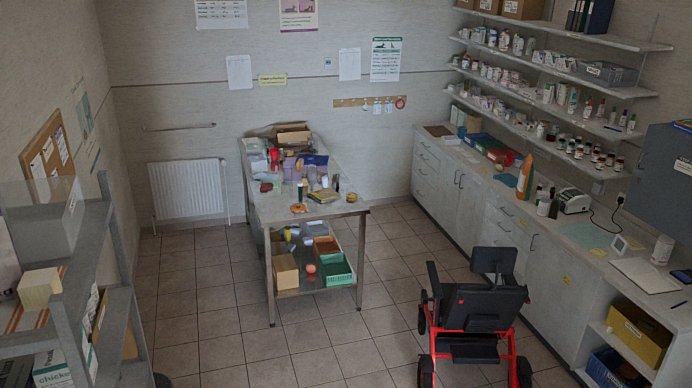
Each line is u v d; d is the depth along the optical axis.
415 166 5.047
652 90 2.846
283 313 3.643
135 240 4.275
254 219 4.424
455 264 4.273
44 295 1.113
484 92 4.542
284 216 3.160
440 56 4.704
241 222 4.840
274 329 3.486
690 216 2.411
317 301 3.779
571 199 3.225
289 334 3.445
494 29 4.006
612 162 3.101
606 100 3.178
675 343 2.337
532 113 3.909
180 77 4.077
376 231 4.749
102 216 1.521
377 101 4.670
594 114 3.264
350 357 3.263
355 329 3.508
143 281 3.946
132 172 4.307
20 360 1.333
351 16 4.280
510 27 4.058
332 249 4.007
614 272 2.679
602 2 2.949
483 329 2.743
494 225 3.737
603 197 3.292
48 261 1.297
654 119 2.854
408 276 4.099
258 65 4.227
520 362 2.835
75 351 1.069
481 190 3.862
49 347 1.048
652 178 2.593
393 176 5.152
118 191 3.755
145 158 4.287
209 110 4.271
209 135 4.369
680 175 2.438
